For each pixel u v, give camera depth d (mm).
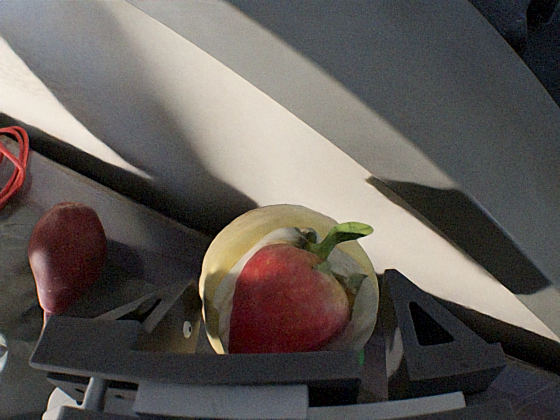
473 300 232
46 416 194
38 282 229
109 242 297
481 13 207
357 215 211
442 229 160
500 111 165
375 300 130
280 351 108
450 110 143
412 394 98
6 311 271
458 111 146
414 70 140
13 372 242
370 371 229
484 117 155
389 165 142
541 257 150
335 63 121
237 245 132
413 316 117
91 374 77
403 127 126
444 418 60
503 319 235
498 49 189
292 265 108
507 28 198
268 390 73
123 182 381
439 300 258
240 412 69
